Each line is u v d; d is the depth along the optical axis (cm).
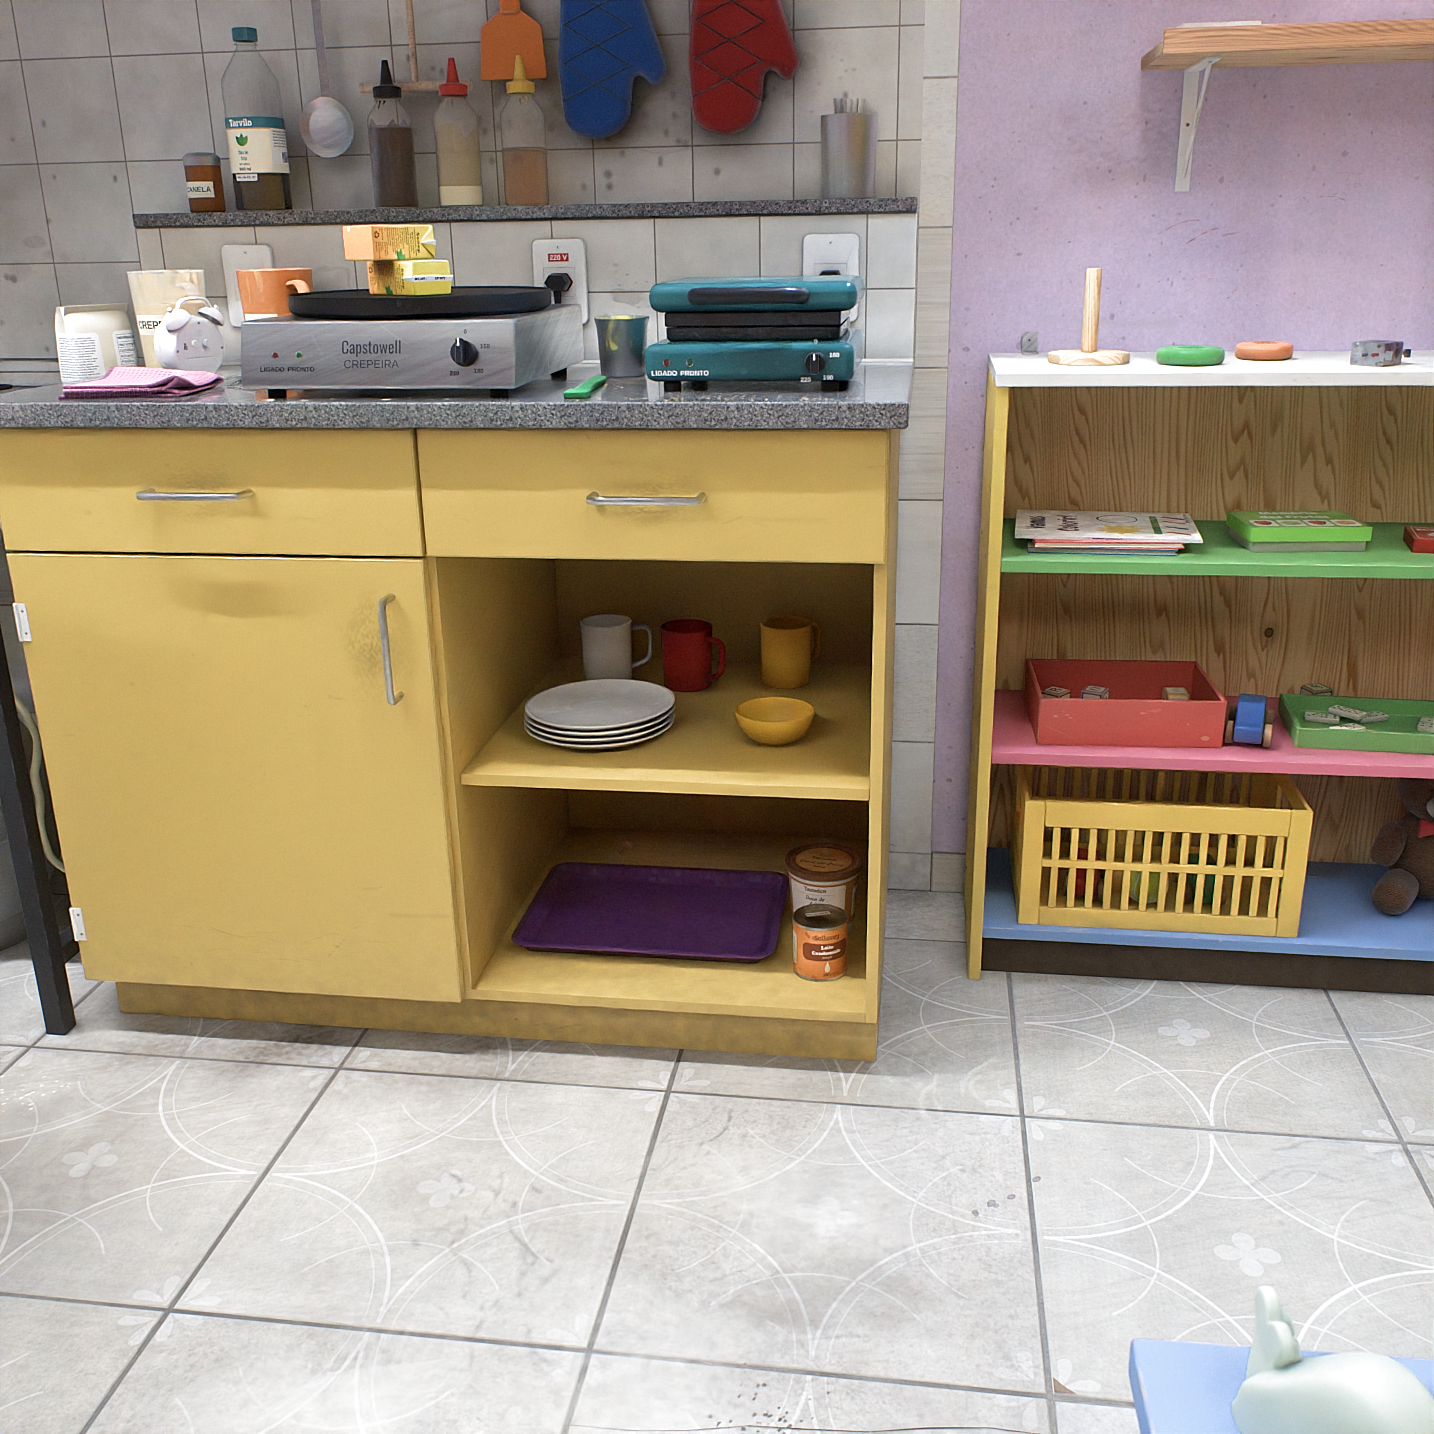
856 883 203.9
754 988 191.4
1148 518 205.8
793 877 203.3
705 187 209.4
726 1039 195.2
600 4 198.3
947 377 213.9
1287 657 219.5
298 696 180.0
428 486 168.4
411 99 211.4
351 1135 179.4
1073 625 222.7
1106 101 198.8
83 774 188.5
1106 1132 177.2
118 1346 145.9
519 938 202.1
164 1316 150.1
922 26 198.2
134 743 185.8
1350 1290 150.4
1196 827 201.9
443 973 190.5
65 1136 180.3
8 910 225.9
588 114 203.4
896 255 195.8
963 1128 178.5
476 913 193.5
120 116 218.5
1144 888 206.3
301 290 194.1
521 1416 136.4
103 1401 139.3
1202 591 218.1
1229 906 213.9
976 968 212.6
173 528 175.0
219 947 194.4
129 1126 182.1
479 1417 136.4
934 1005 206.6
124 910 194.7
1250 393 207.7
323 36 206.5
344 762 182.2
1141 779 226.1
